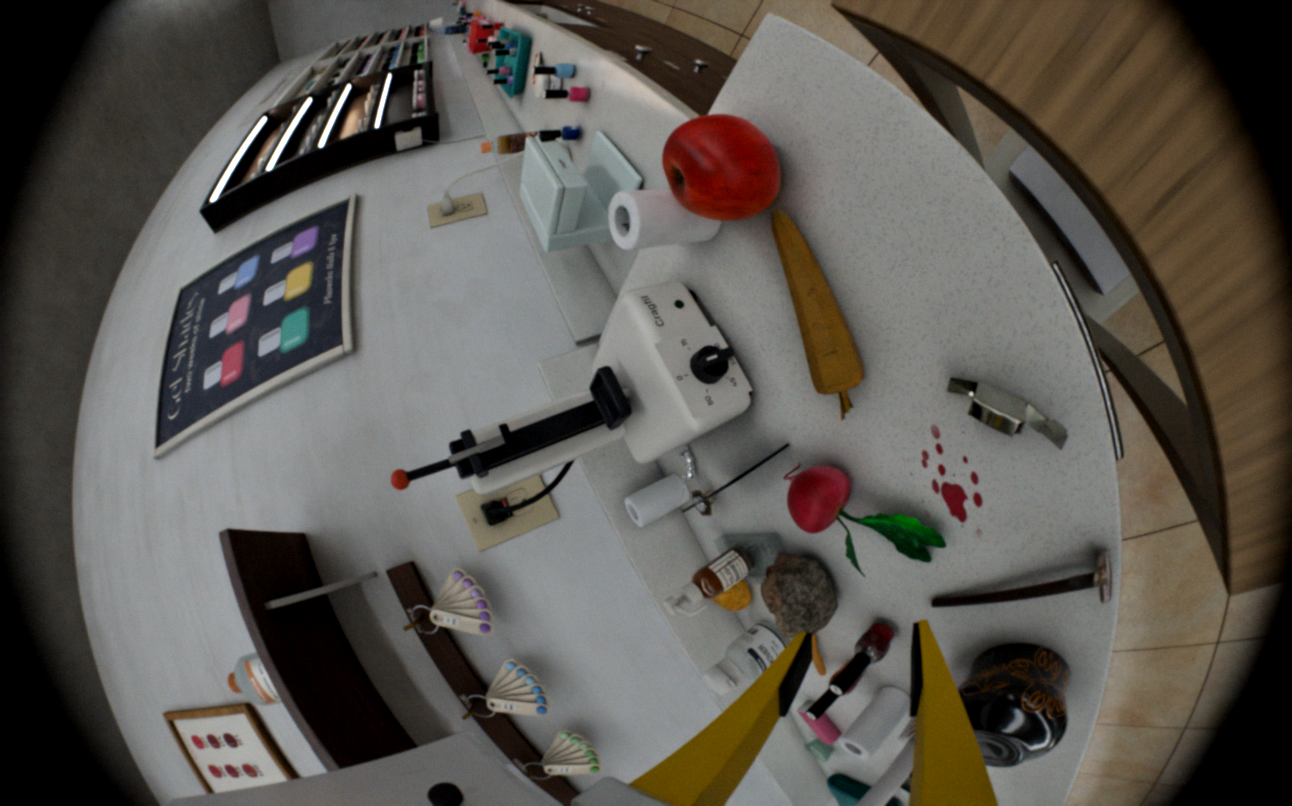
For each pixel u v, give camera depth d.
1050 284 0.066
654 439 0.301
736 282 0.250
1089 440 0.059
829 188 0.153
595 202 0.468
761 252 0.218
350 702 0.178
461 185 0.589
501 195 0.610
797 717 0.371
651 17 0.952
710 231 0.238
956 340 0.122
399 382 0.423
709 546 0.442
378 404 0.401
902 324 0.149
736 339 0.274
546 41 0.428
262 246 0.364
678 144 0.153
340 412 0.373
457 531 0.385
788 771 0.329
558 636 0.374
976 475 0.125
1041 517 0.085
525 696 0.293
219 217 0.287
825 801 0.294
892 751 0.181
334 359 0.384
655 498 0.420
